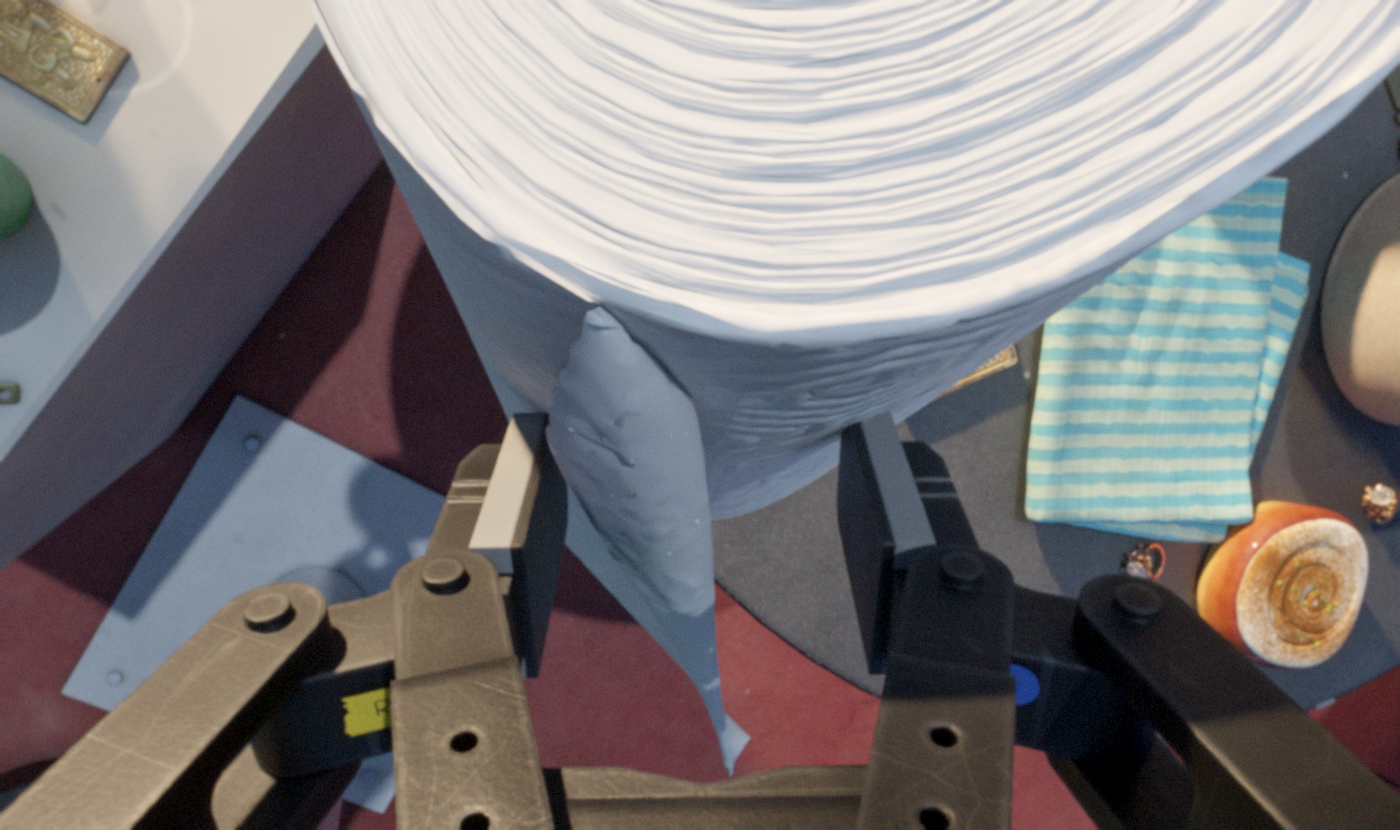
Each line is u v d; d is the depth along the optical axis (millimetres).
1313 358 568
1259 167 86
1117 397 524
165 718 96
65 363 529
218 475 1359
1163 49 88
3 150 506
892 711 90
